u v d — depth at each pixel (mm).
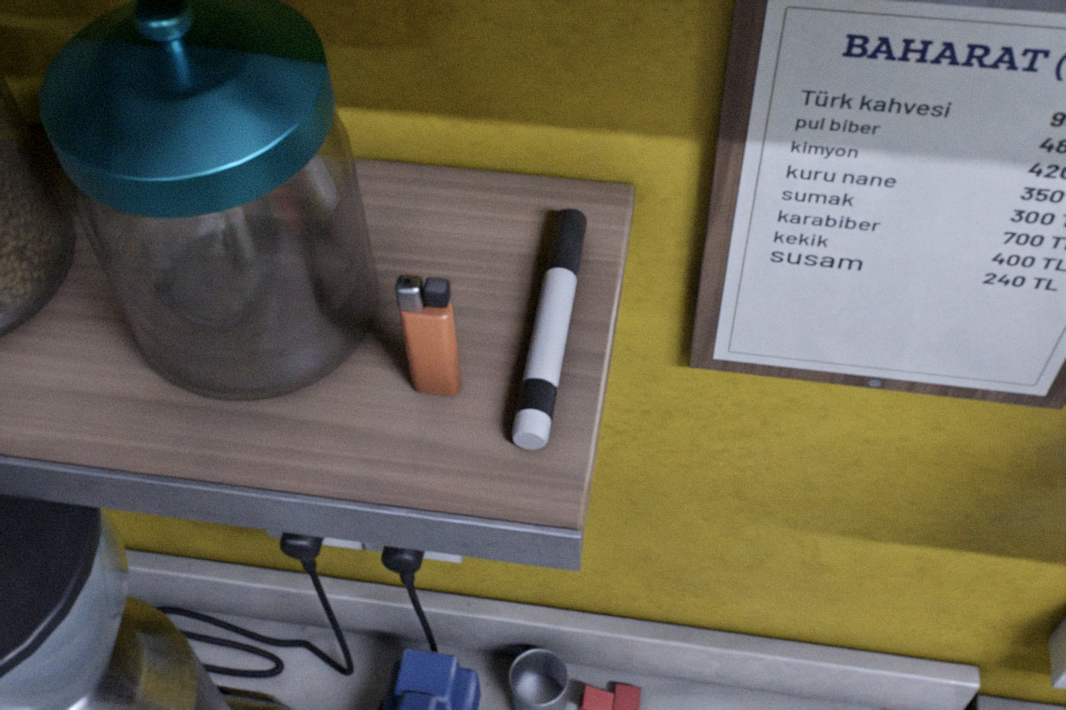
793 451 874
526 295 638
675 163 669
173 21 481
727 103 615
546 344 599
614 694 1160
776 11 566
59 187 694
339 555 1133
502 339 622
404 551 951
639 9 591
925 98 592
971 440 829
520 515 563
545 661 1155
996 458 841
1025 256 666
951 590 999
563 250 633
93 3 644
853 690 1134
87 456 589
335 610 1180
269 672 1191
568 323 615
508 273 647
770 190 657
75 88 499
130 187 486
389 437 590
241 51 500
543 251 655
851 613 1060
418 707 1055
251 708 1131
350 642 1213
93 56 503
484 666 1194
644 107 640
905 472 873
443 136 681
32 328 636
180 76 491
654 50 610
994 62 569
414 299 545
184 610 1232
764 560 1010
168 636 933
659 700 1169
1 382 616
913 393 798
